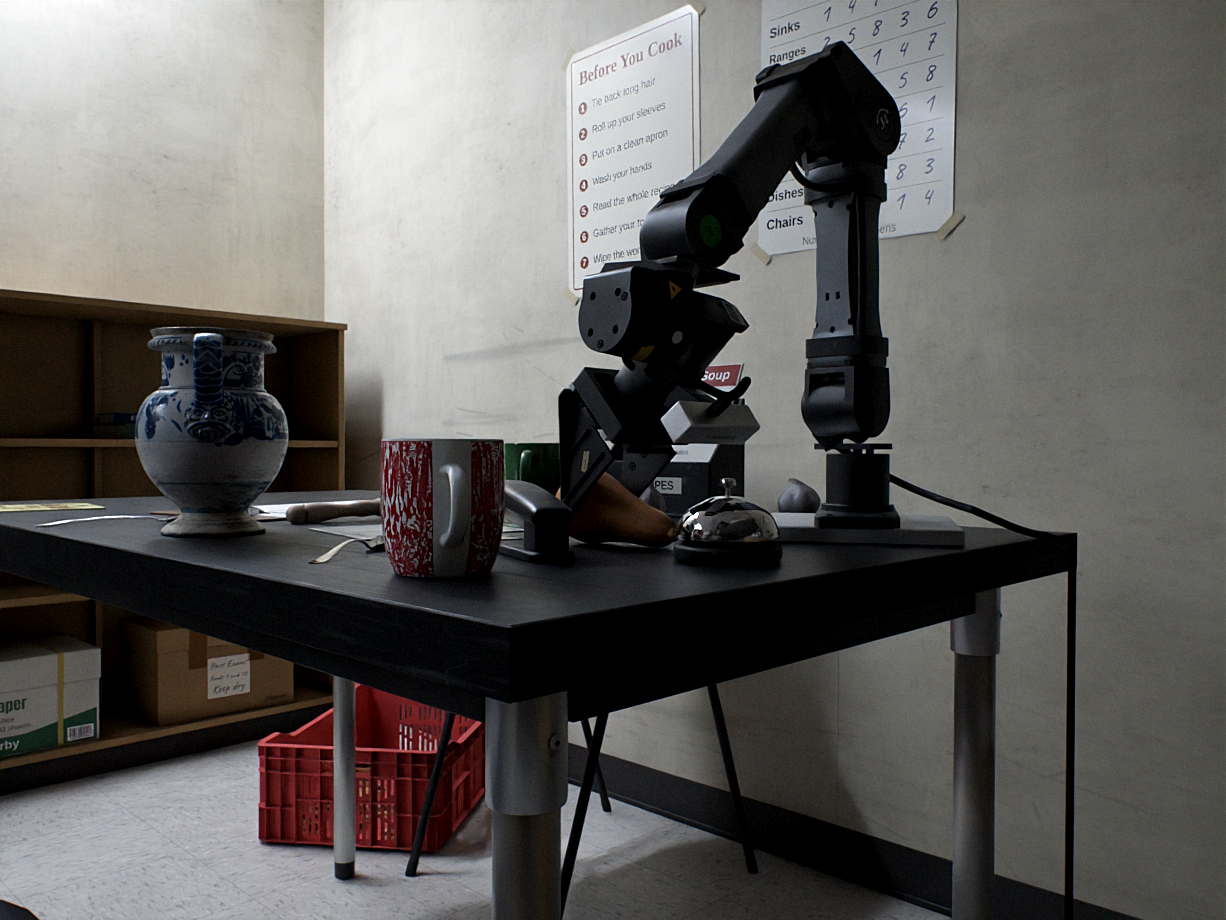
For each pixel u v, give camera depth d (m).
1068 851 0.954
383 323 3.014
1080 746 1.596
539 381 2.513
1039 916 1.641
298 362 3.103
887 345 0.950
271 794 2.061
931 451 1.771
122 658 2.800
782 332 1.993
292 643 0.759
